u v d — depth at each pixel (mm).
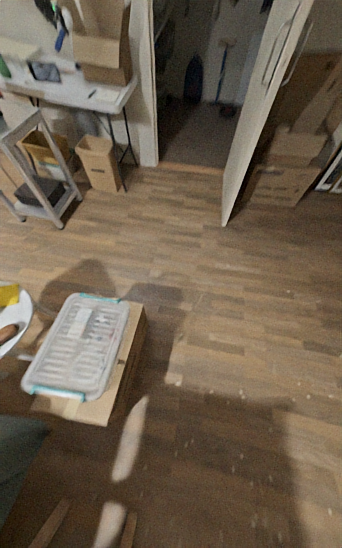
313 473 1077
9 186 2153
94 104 1543
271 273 1690
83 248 1771
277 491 1037
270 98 1154
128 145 2166
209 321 1453
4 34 1868
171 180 2329
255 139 1311
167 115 3137
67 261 1692
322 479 1070
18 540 958
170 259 1737
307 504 1027
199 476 1045
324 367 1324
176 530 966
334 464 1099
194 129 2948
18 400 1186
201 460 1072
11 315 925
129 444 1093
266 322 1464
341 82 1684
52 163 2070
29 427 889
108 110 1553
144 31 1657
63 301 1502
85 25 1656
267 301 1553
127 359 966
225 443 1109
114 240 1831
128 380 1093
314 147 1643
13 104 1466
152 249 1790
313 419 1183
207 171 2431
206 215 2042
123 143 2314
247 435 1130
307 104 1706
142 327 1203
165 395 1207
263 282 1642
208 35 2946
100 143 2008
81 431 1117
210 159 2572
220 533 969
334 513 1023
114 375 910
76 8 1594
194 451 1087
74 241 1809
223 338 1393
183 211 2063
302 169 1818
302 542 976
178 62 3171
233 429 1139
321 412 1202
